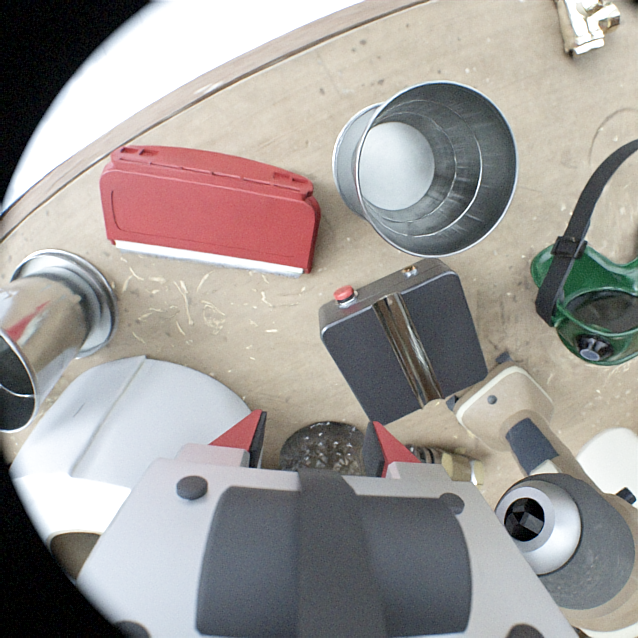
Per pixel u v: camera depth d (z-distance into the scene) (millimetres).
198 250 188
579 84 204
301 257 201
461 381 243
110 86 247
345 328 206
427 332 219
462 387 246
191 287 211
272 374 250
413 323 214
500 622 51
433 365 232
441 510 60
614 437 353
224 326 227
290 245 195
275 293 225
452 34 179
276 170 185
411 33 175
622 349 204
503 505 111
